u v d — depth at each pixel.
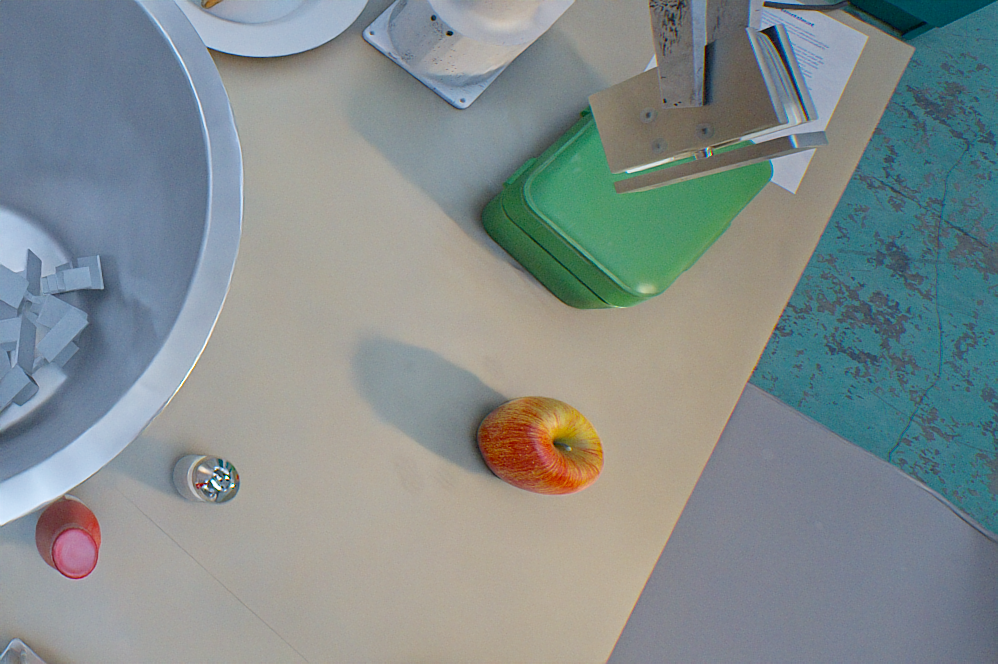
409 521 0.537
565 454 0.500
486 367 0.580
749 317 0.594
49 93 0.437
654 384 0.574
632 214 0.549
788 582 0.780
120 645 0.508
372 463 0.553
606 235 0.543
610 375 0.577
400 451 0.556
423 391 0.573
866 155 1.464
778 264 0.611
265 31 0.678
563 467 0.490
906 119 1.495
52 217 0.593
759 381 1.296
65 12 0.360
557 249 0.561
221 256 0.265
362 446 0.557
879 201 1.426
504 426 0.520
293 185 0.641
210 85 0.293
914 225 1.407
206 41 0.669
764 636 0.761
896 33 1.575
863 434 1.261
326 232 0.624
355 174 0.644
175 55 0.300
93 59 0.373
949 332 1.328
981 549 0.746
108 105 0.391
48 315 0.557
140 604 0.517
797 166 0.645
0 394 0.545
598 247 0.540
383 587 0.521
